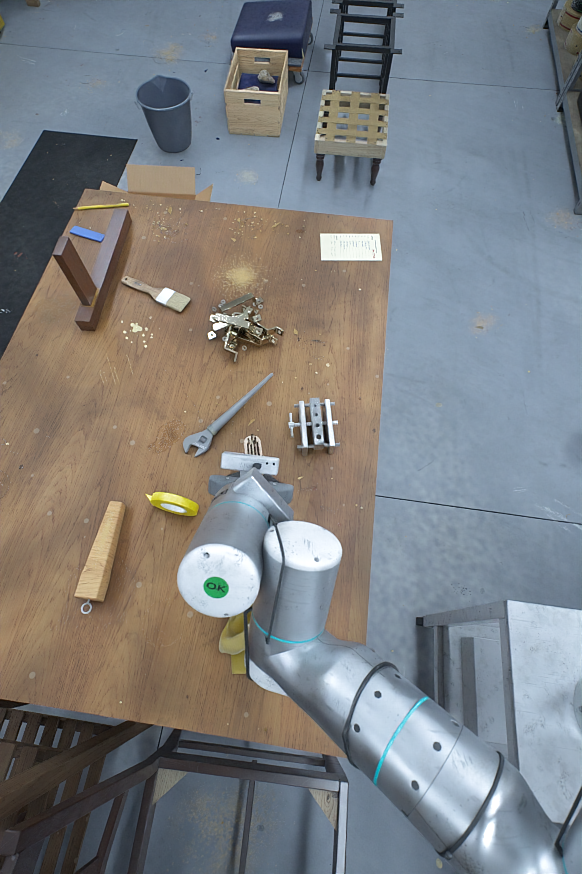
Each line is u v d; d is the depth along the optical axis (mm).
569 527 1734
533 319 2159
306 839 1339
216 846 1333
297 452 1041
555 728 861
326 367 1140
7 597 907
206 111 2855
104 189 2227
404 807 430
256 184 2566
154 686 841
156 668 853
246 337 1171
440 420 1929
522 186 2558
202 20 3317
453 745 433
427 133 2762
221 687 840
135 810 1368
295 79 2950
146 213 1376
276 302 1230
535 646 921
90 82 2984
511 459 1853
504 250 2349
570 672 901
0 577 923
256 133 2739
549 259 2322
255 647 576
